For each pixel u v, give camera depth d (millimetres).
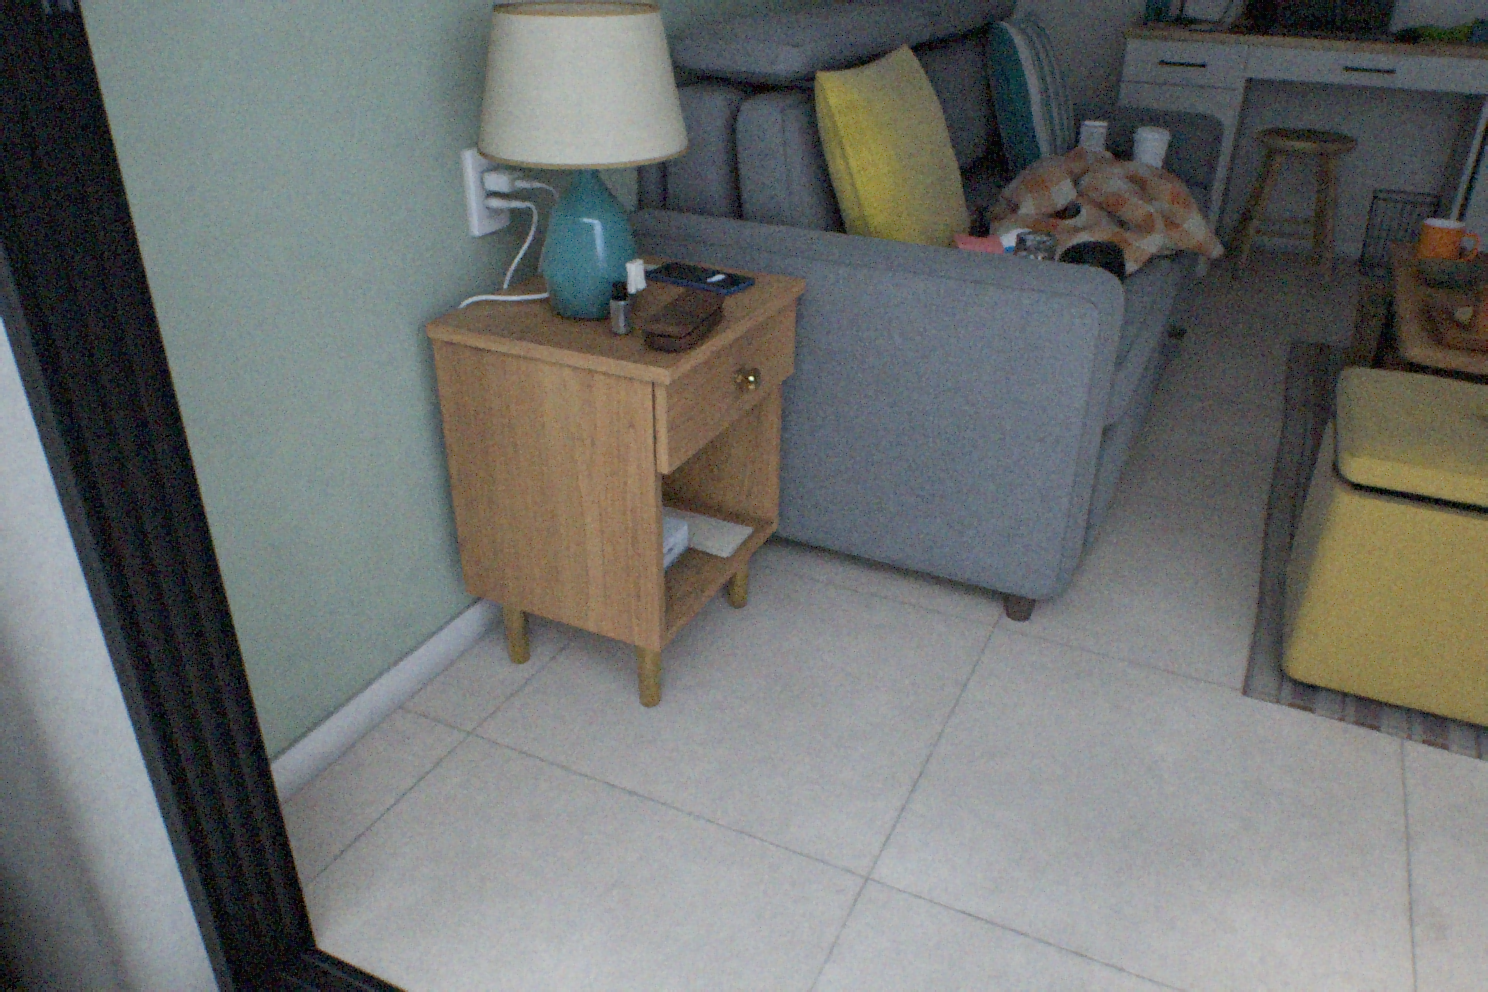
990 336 1620
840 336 1732
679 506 1888
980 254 1677
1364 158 3728
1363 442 1527
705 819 1457
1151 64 3460
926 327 1657
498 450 1518
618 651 1785
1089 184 2253
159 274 1151
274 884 1174
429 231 1506
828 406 1792
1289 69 3303
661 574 1497
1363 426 1571
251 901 1152
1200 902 1341
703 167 1879
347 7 1296
